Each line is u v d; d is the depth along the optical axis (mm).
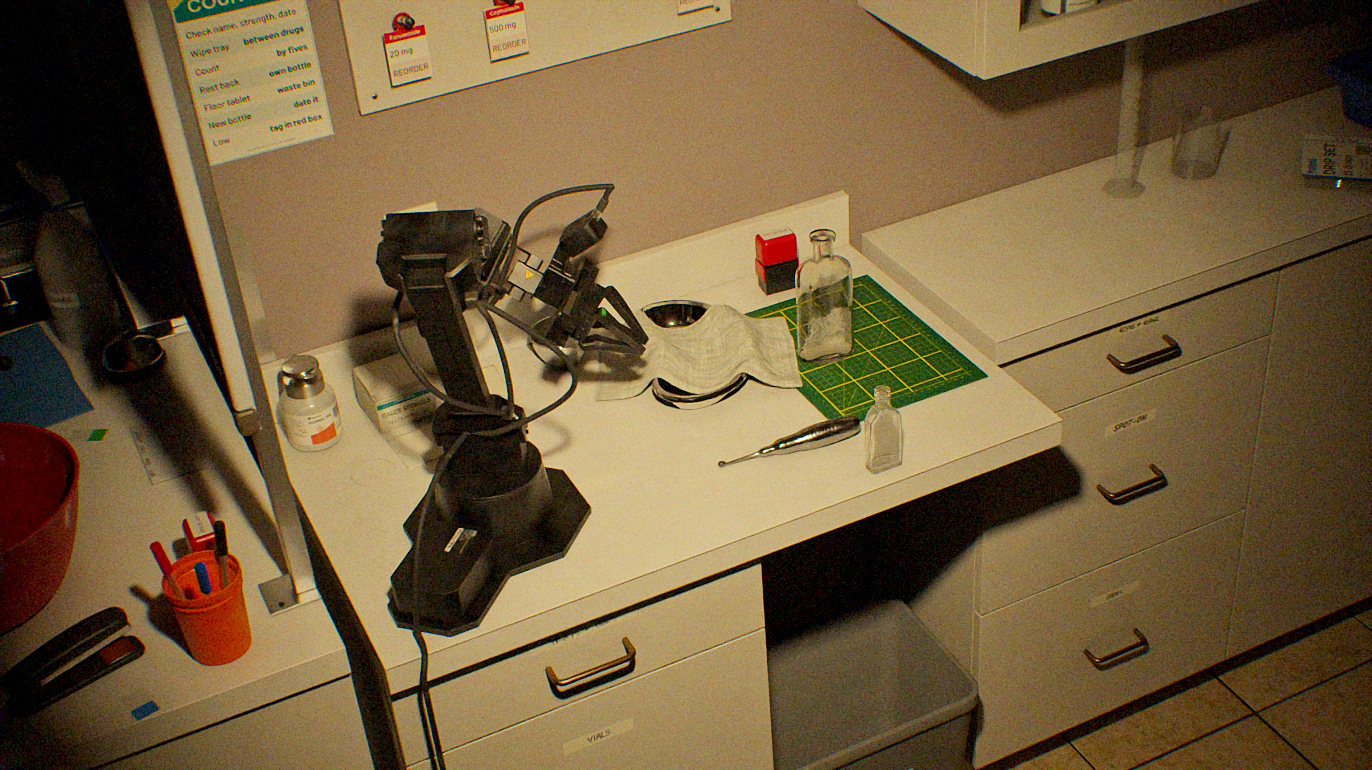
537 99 2189
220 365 1722
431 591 1850
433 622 1876
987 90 2508
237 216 2086
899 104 2449
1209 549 2740
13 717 1813
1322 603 2964
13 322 2509
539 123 2207
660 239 2380
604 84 2221
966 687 2542
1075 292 2359
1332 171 2540
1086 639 2713
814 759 2778
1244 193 2552
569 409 2210
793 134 2393
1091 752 2902
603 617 1967
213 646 1837
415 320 2261
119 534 2059
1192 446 2592
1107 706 2829
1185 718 2951
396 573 1879
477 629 1877
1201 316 2456
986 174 2587
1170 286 2368
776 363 2251
